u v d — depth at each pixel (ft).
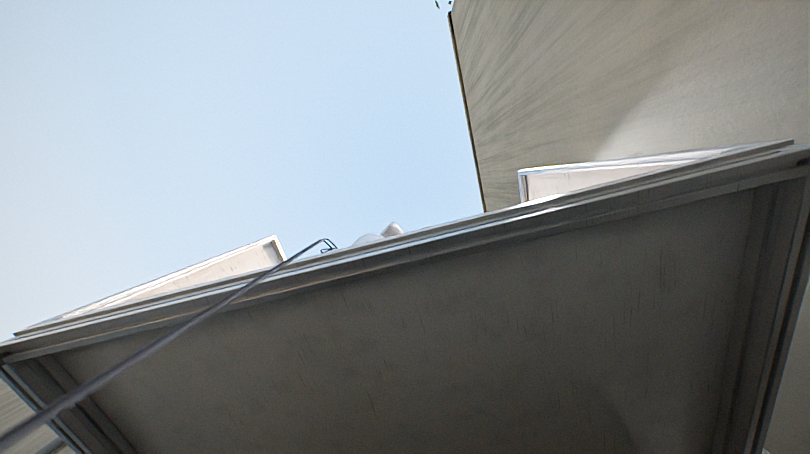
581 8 3.335
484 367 1.635
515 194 7.177
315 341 1.584
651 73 2.681
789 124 1.832
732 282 1.423
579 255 1.381
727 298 1.456
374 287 1.458
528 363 1.621
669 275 1.413
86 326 1.374
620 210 1.141
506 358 1.610
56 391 1.635
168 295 1.490
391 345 1.588
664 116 2.666
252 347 1.605
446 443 1.866
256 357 1.630
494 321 1.523
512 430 1.815
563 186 3.139
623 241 1.353
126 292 2.166
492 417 1.777
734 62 2.031
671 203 1.127
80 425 1.682
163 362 1.652
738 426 1.623
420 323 1.533
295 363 1.642
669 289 1.441
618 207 1.171
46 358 1.612
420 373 1.657
